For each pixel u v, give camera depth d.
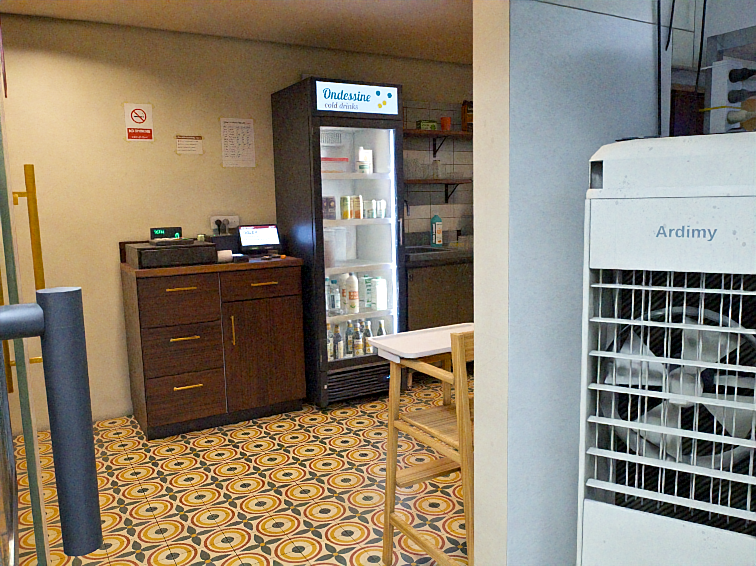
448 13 3.362
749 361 1.281
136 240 3.592
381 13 3.335
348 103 3.478
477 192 1.429
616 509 1.227
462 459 1.663
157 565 2.130
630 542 1.220
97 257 3.495
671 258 1.117
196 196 3.741
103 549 2.236
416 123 4.369
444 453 1.738
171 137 3.631
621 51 1.469
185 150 3.679
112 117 3.459
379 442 3.179
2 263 3.262
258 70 3.853
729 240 1.065
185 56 3.623
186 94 3.649
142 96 3.527
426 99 4.506
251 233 3.702
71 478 0.399
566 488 1.531
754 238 1.045
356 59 4.187
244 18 3.365
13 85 3.203
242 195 3.885
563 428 1.503
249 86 3.835
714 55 1.541
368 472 2.830
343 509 2.494
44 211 3.336
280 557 2.164
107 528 2.382
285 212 3.815
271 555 2.178
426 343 1.996
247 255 3.716
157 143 3.595
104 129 3.445
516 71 1.311
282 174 3.804
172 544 2.261
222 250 3.545
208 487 2.714
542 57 1.344
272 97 3.836
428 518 2.408
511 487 1.433
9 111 3.206
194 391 3.295
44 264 3.363
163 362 3.197
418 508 2.489
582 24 1.395
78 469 0.401
